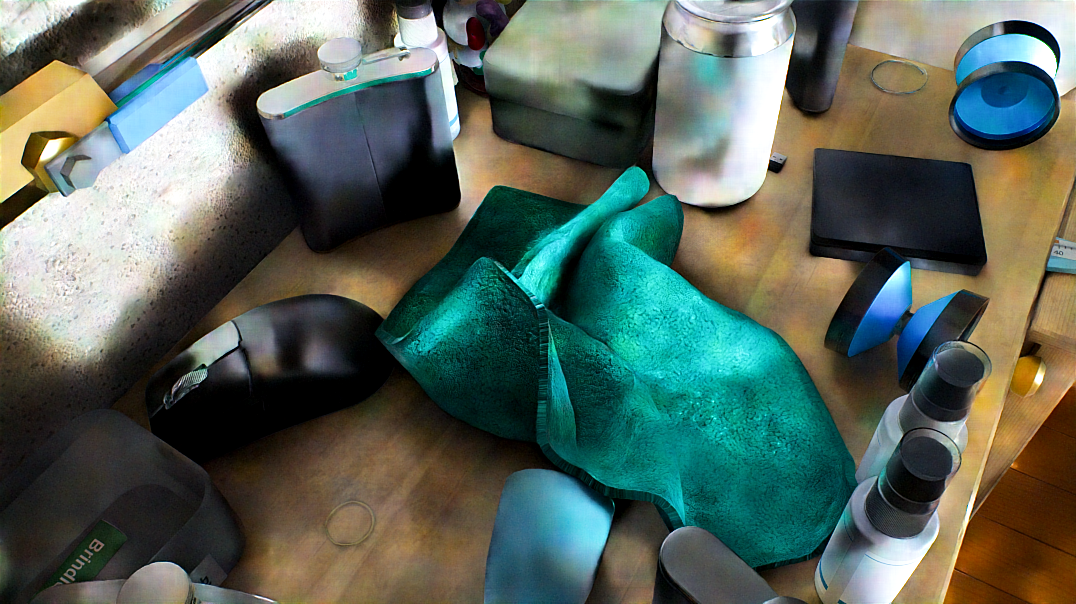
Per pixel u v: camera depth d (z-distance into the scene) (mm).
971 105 523
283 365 401
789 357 425
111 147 315
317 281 483
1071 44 838
